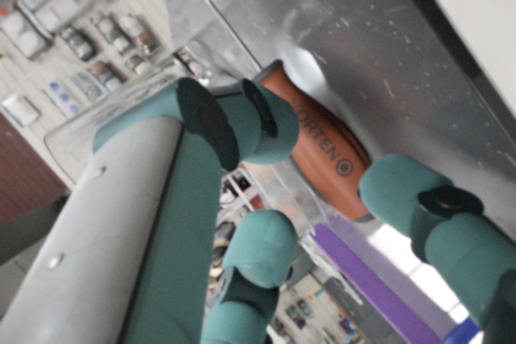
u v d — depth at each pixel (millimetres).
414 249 124
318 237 444
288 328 6824
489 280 96
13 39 4151
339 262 419
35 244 4794
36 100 4397
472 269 100
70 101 4365
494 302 92
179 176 60
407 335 358
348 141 176
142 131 65
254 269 139
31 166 6149
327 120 174
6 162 6097
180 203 57
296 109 173
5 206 6130
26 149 6126
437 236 112
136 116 73
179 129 67
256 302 136
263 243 142
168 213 54
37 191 6181
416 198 123
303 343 6876
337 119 178
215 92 89
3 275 4277
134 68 4304
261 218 146
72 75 4433
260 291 138
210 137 74
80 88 4371
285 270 145
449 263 106
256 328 130
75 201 59
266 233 143
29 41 4140
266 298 137
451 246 107
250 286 137
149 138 62
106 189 55
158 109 71
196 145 67
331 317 6919
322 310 6890
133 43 4514
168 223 53
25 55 4176
